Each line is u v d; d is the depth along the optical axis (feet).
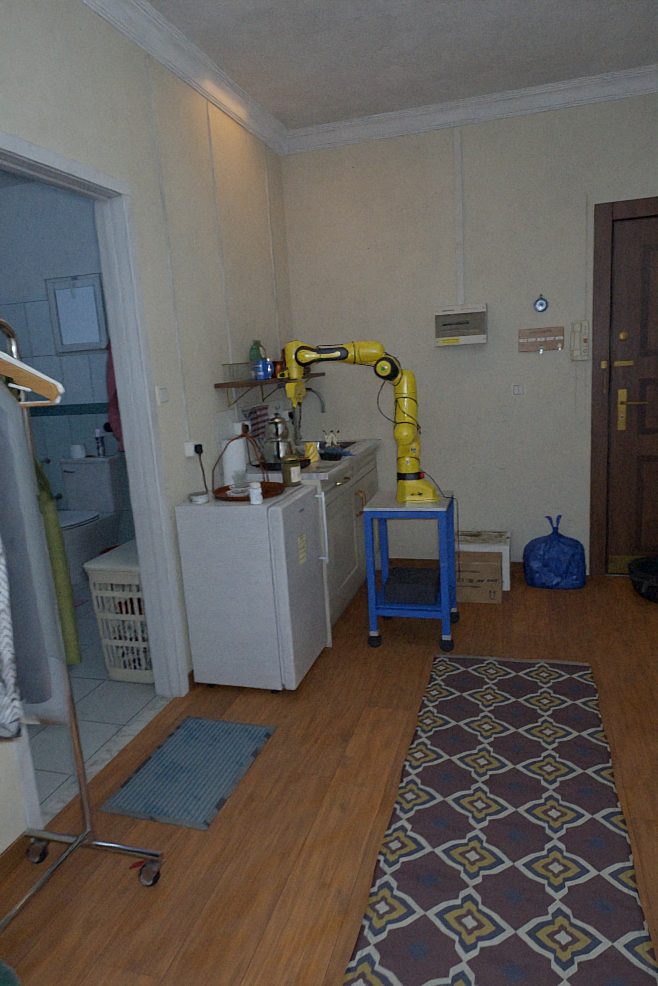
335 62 10.028
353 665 10.038
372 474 13.616
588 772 7.139
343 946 5.250
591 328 12.301
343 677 9.681
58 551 4.637
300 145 13.073
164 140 9.056
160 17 8.378
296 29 8.954
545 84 11.394
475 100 11.815
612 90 11.336
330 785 7.246
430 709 8.611
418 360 13.365
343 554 11.461
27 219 15.341
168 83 9.165
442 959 5.066
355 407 13.960
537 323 12.559
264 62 9.871
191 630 9.410
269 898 5.770
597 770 7.162
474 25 9.170
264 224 12.498
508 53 10.113
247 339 11.712
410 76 10.713
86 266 15.144
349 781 7.293
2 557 4.013
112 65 7.925
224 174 10.851
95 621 12.531
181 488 9.456
